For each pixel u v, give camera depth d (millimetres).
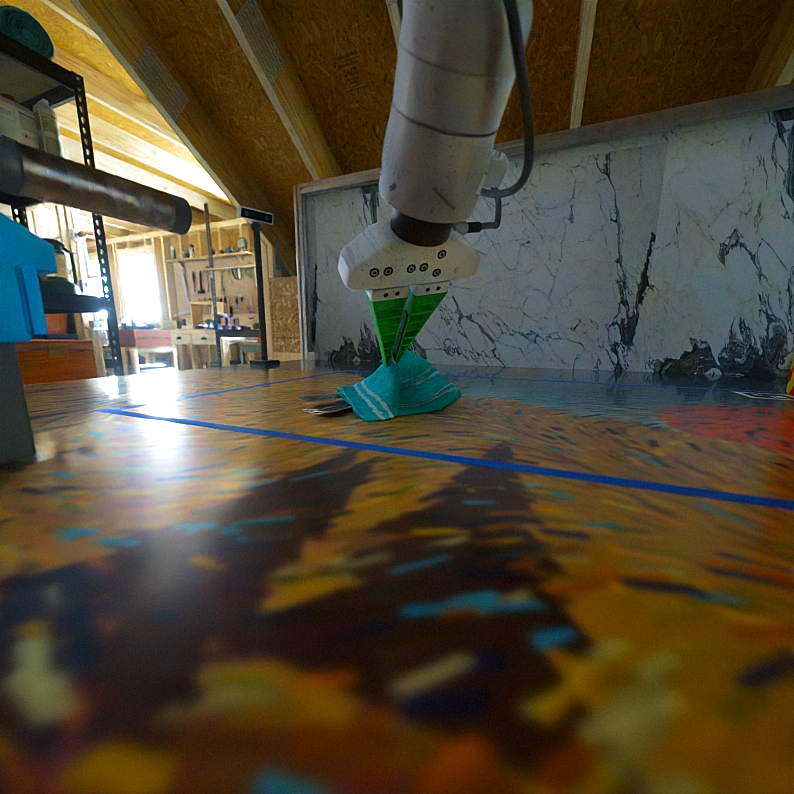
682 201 772
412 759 69
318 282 1175
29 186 232
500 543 141
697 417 366
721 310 776
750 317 759
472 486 194
